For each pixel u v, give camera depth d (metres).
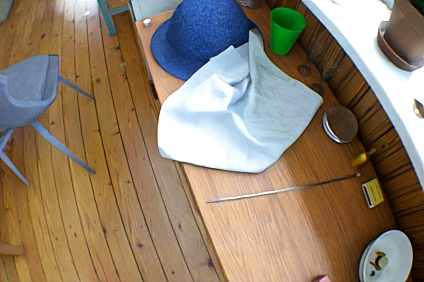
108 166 1.242
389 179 0.452
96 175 1.222
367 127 0.485
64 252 1.052
